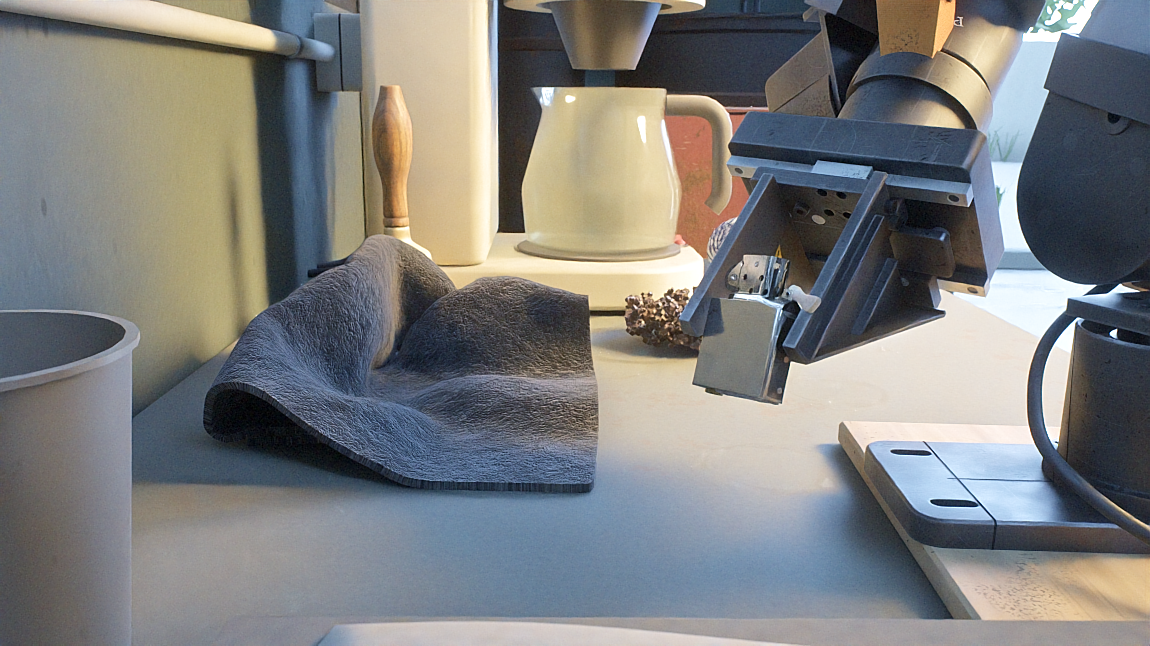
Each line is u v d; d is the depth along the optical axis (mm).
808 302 323
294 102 768
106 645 250
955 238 372
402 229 615
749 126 397
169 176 521
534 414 443
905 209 371
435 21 639
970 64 395
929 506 322
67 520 230
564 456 409
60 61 406
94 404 231
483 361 518
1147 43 301
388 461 387
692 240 1070
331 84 840
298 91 780
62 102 408
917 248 370
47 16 374
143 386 491
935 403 502
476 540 340
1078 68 324
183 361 543
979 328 670
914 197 357
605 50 705
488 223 699
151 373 500
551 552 332
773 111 505
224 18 574
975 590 287
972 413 486
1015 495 332
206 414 410
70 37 414
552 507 368
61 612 234
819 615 293
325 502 370
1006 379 547
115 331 264
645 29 711
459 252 676
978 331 661
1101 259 325
